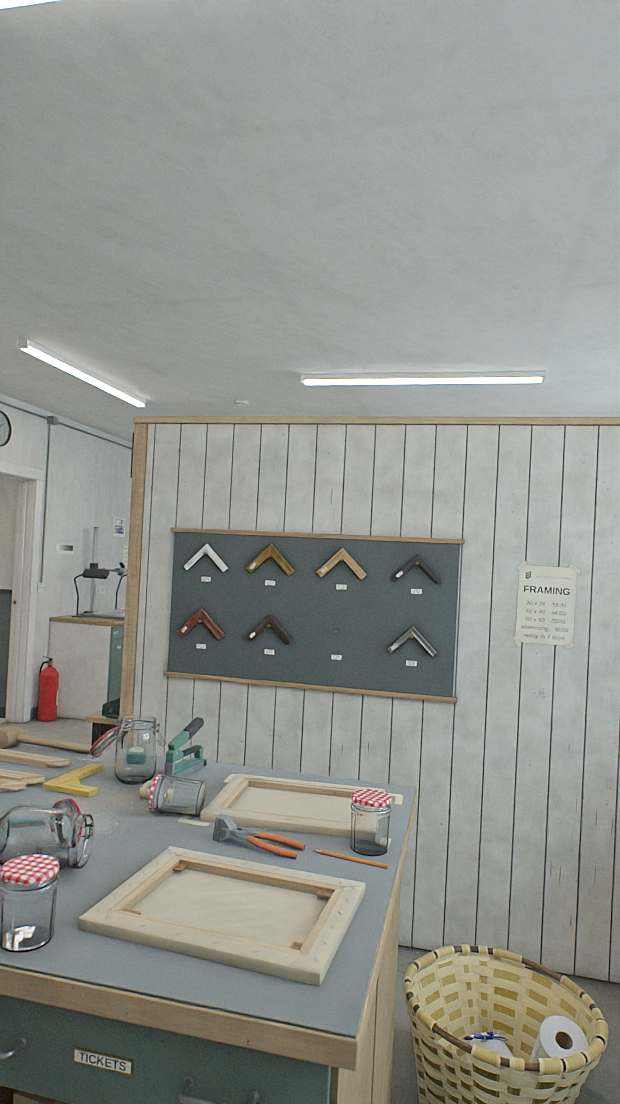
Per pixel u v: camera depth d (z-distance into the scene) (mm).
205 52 1653
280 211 2391
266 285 3045
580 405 4930
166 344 3977
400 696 2747
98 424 6615
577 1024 1975
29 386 5188
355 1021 918
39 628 6125
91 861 1351
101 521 7068
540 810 2639
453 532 2735
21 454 5772
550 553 2652
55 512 6280
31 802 1647
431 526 2767
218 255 2765
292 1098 934
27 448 5846
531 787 2648
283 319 3466
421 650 2736
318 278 2942
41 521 6082
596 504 2619
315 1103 927
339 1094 952
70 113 1910
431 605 2731
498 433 2708
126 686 3029
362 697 2814
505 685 2678
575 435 2641
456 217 2372
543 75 1673
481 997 2160
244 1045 919
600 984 2558
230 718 2925
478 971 2173
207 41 1617
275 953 1034
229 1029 924
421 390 4731
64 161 2148
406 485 2781
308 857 1418
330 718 2829
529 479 2687
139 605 3031
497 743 2680
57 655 6229
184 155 2084
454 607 2711
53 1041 1016
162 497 3018
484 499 2712
